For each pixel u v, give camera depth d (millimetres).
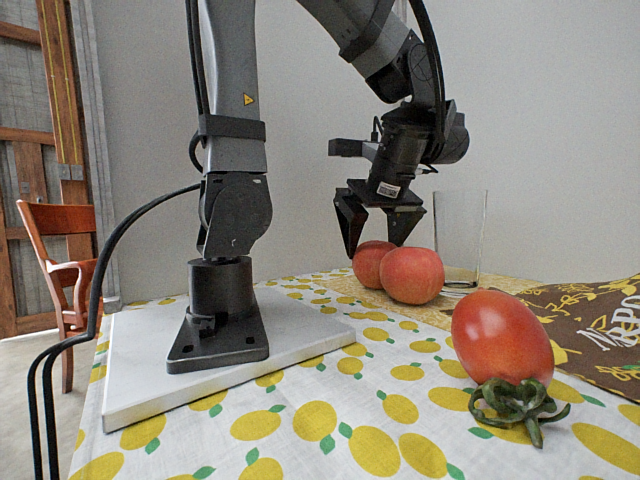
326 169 590
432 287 348
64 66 1995
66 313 1390
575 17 431
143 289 420
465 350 183
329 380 214
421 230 670
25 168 2088
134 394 180
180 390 187
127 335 267
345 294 430
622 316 277
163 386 188
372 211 673
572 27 434
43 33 1937
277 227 536
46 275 1399
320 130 575
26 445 1164
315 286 482
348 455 149
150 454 152
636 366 221
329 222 604
